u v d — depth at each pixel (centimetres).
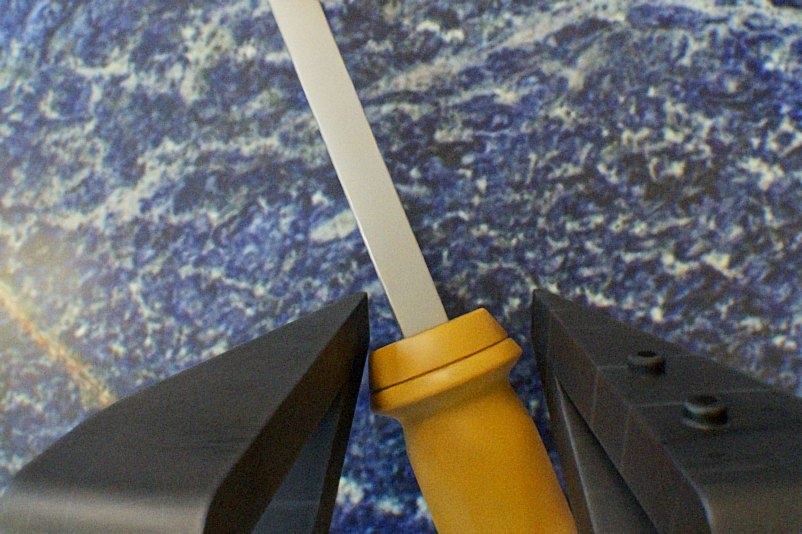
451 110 15.6
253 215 15.6
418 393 12.7
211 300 15.5
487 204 15.4
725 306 15.2
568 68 15.6
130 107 15.8
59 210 15.7
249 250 15.5
